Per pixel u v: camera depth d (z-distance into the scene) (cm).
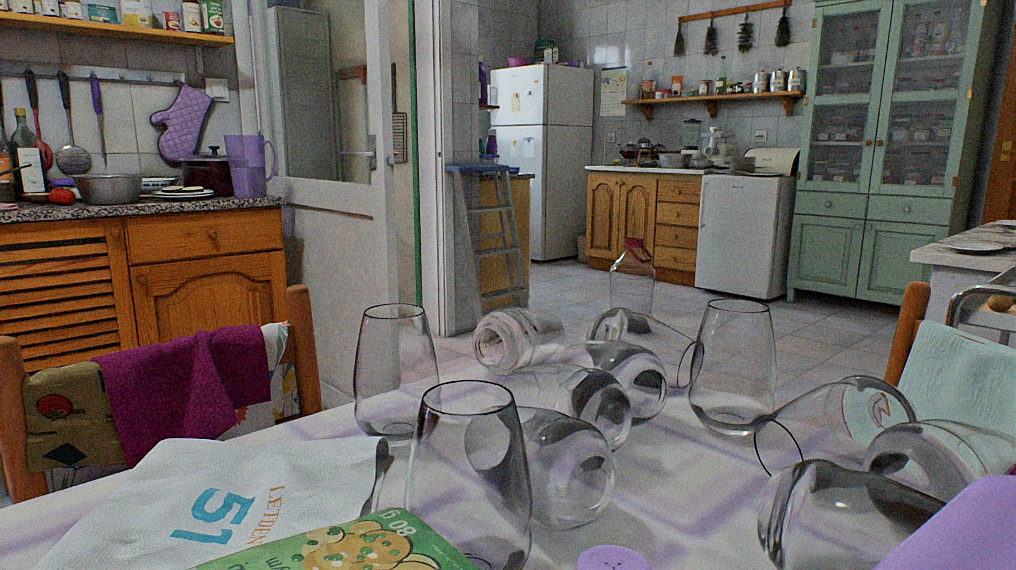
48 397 75.1
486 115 587.8
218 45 239.2
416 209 350.5
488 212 331.8
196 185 227.6
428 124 331.3
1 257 179.3
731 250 433.0
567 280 497.2
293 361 100.1
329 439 61.5
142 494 51.8
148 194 226.7
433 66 320.1
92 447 79.1
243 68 252.6
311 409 101.3
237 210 221.8
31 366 188.3
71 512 51.9
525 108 546.1
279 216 232.0
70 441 77.4
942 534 18.9
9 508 52.3
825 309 411.6
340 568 32.9
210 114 248.2
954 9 365.6
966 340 93.6
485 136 591.1
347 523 37.9
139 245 202.1
